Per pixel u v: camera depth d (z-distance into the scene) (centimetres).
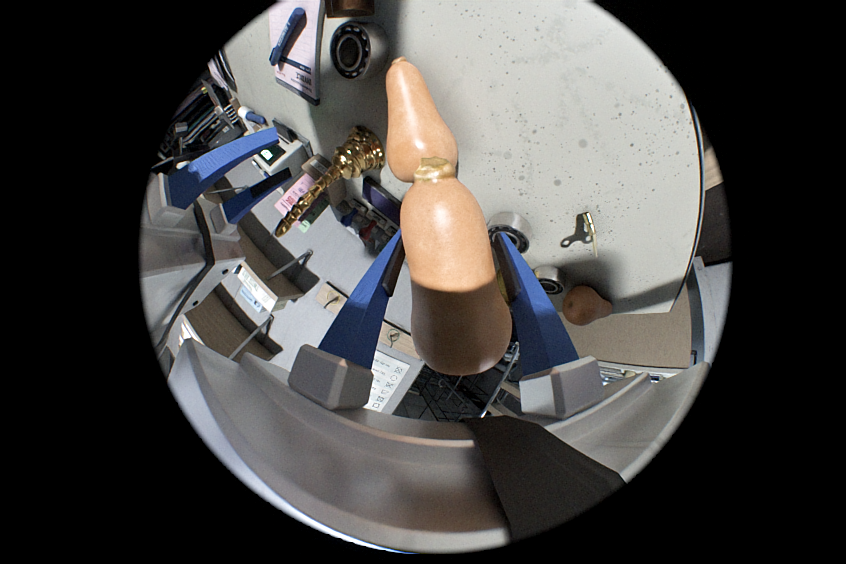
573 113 5.3
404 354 57.7
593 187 8.5
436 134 9.2
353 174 17.8
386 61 6.8
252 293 26.5
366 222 42.9
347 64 6.2
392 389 51.5
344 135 17.7
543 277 19.9
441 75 7.4
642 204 5.5
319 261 50.3
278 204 21.7
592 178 8.0
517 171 12.3
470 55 5.2
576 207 11.1
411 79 6.9
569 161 8.4
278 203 21.7
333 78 8.8
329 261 52.1
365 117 13.7
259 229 39.0
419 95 7.7
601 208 9.1
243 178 34.1
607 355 58.1
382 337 53.9
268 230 41.2
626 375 36.5
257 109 14.4
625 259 10.1
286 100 12.1
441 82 8.0
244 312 30.8
